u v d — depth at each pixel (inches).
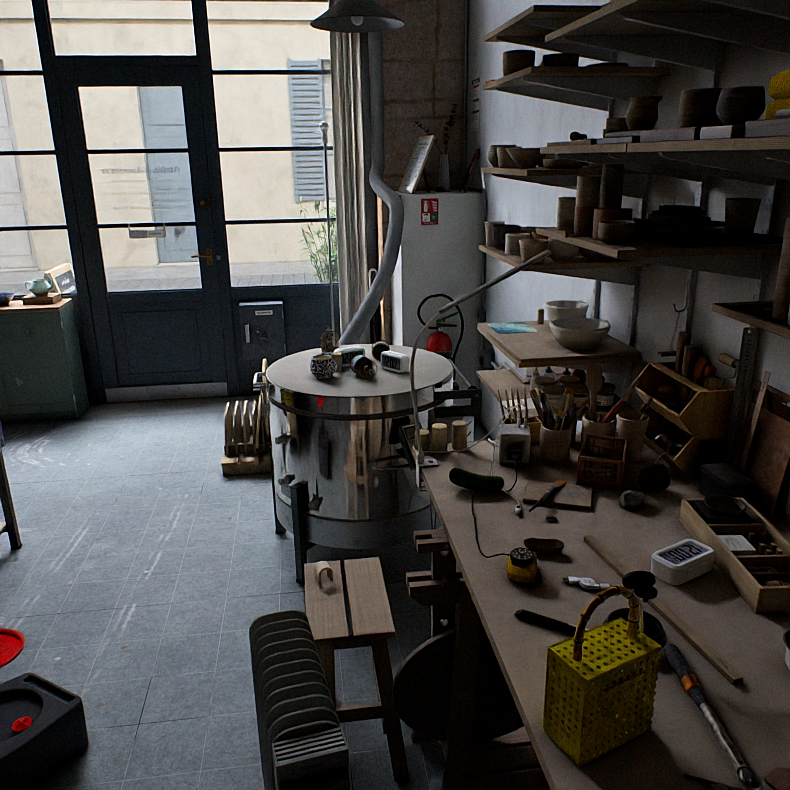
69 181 186.76
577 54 91.26
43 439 180.97
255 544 130.18
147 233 193.25
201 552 127.79
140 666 99.16
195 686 95.24
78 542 131.73
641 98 62.23
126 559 125.88
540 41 96.55
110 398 206.32
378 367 119.79
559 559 62.25
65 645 103.67
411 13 174.91
